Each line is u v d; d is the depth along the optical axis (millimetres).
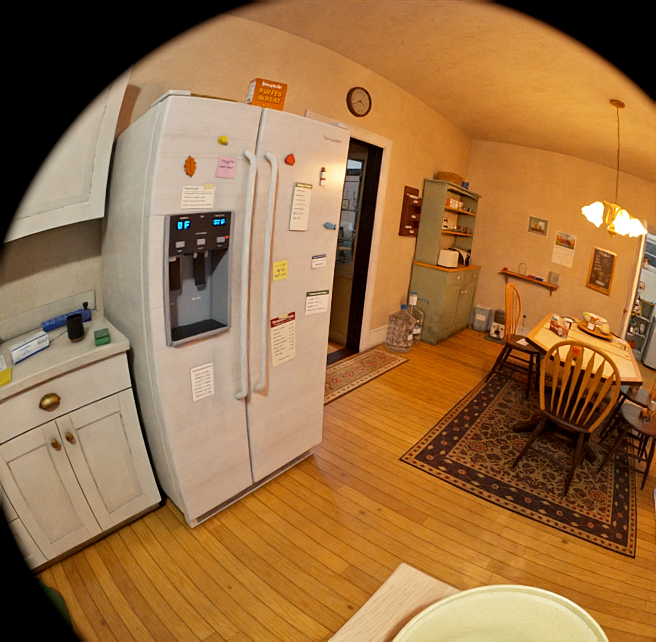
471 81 2110
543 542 1596
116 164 970
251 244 1202
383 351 3716
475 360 3830
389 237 3388
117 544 1203
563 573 1391
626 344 2601
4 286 838
